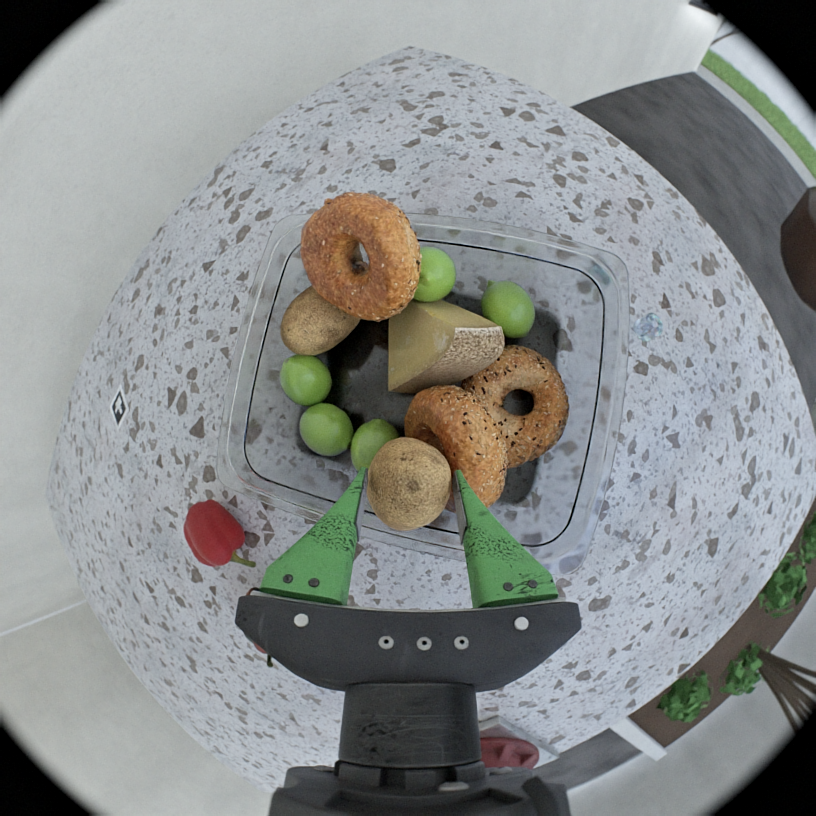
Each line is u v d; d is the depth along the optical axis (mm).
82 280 427
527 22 387
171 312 379
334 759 312
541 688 265
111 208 368
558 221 284
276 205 350
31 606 732
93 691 868
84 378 442
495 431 205
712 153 773
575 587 269
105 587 429
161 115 281
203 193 387
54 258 315
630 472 264
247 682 342
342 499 160
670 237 253
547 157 285
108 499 410
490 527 143
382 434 263
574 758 833
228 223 366
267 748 339
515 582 111
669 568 245
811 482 175
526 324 250
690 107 760
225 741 364
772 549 195
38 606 816
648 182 256
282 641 81
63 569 991
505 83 295
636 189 261
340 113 343
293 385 267
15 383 368
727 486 232
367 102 336
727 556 222
